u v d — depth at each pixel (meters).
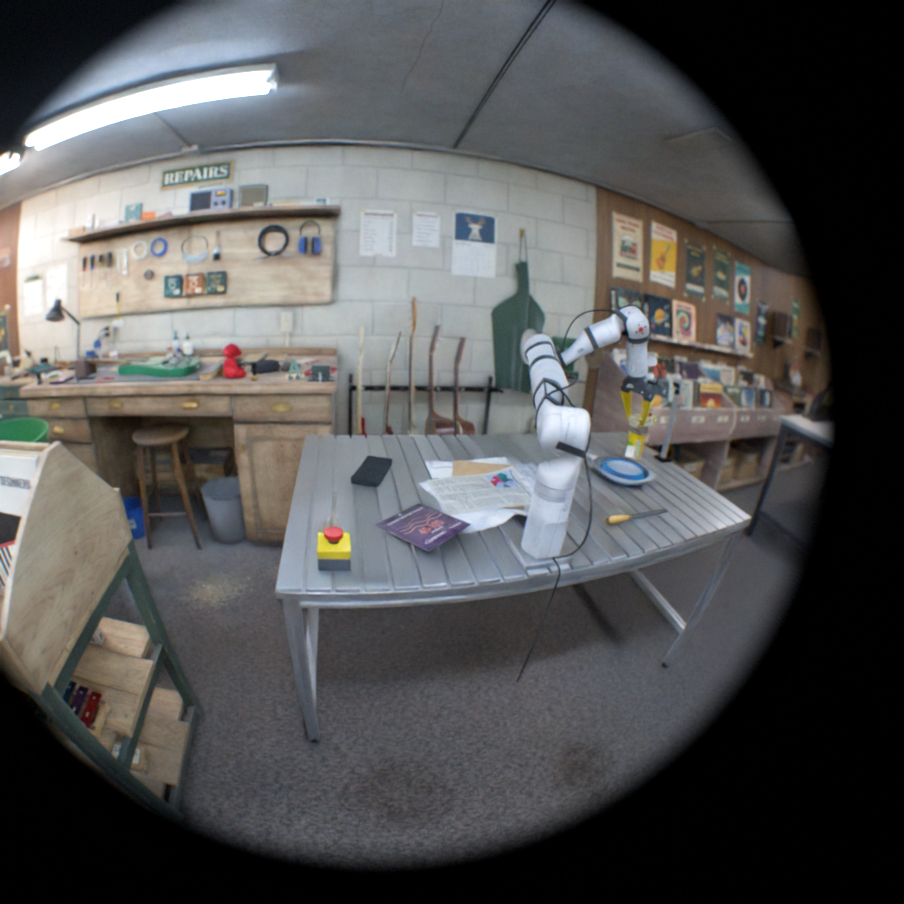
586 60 0.806
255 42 0.859
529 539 0.832
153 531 2.039
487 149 1.937
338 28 0.825
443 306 2.359
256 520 1.916
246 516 1.905
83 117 0.962
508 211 2.215
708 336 2.605
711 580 0.985
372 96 1.365
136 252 2.025
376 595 0.765
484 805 0.723
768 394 2.382
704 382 2.270
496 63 0.981
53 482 0.517
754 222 1.629
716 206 1.725
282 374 1.852
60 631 0.452
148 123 1.333
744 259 2.422
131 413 1.693
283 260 2.159
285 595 0.749
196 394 1.705
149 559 1.793
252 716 1.044
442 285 2.322
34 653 0.362
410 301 2.231
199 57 0.882
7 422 1.405
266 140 1.867
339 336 2.356
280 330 2.308
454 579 0.786
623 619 1.445
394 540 0.923
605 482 1.202
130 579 0.798
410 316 2.360
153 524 2.106
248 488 1.861
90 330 2.151
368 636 1.480
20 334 2.063
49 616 0.433
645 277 2.408
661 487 1.143
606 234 2.295
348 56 1.015
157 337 2.230
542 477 0.790
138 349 2.235
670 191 1.821
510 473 1.250
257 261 2.144
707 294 2.492
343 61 1.052
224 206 1.929
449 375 2.489
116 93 0.953
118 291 2.054
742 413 2.149
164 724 0.848
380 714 1.105
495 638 1.451
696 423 2.102
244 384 1.686
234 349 1.714
